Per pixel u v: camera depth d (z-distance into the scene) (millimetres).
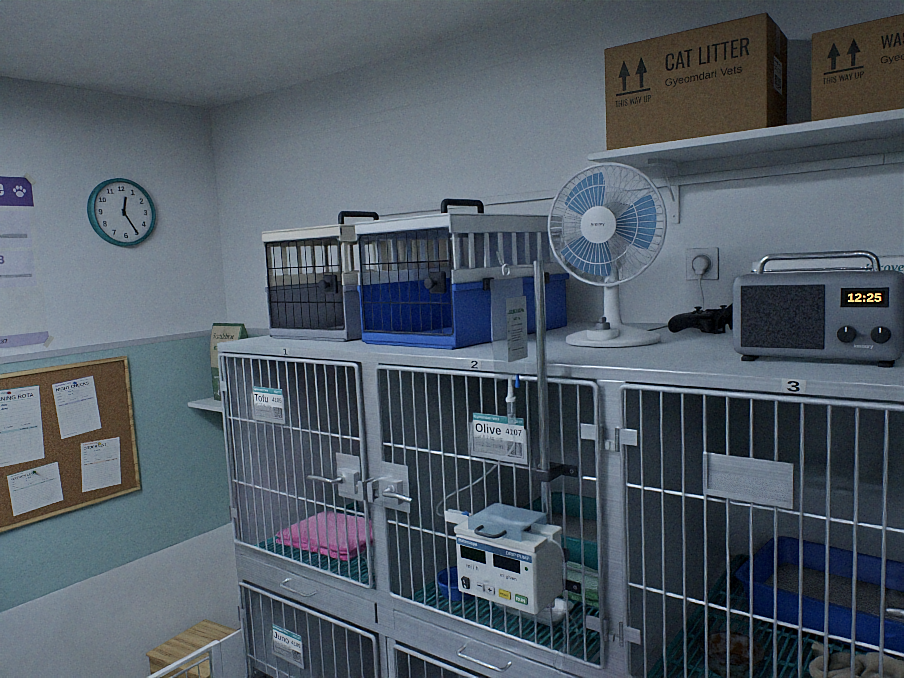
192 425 3017
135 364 2803
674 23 1806
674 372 1179
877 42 1341
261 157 2869
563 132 2033
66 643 2608
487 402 2003
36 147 2490
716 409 1752
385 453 1661
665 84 1582
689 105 1558
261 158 2870
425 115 2331
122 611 2778
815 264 1362
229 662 2202
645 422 1374
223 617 3157
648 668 1383
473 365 1434
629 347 1485
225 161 3018
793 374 1100
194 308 3013
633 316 1970
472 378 1940
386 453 1664
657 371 1197
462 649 1527
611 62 1648
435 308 1987
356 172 2554
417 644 1633
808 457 1723
